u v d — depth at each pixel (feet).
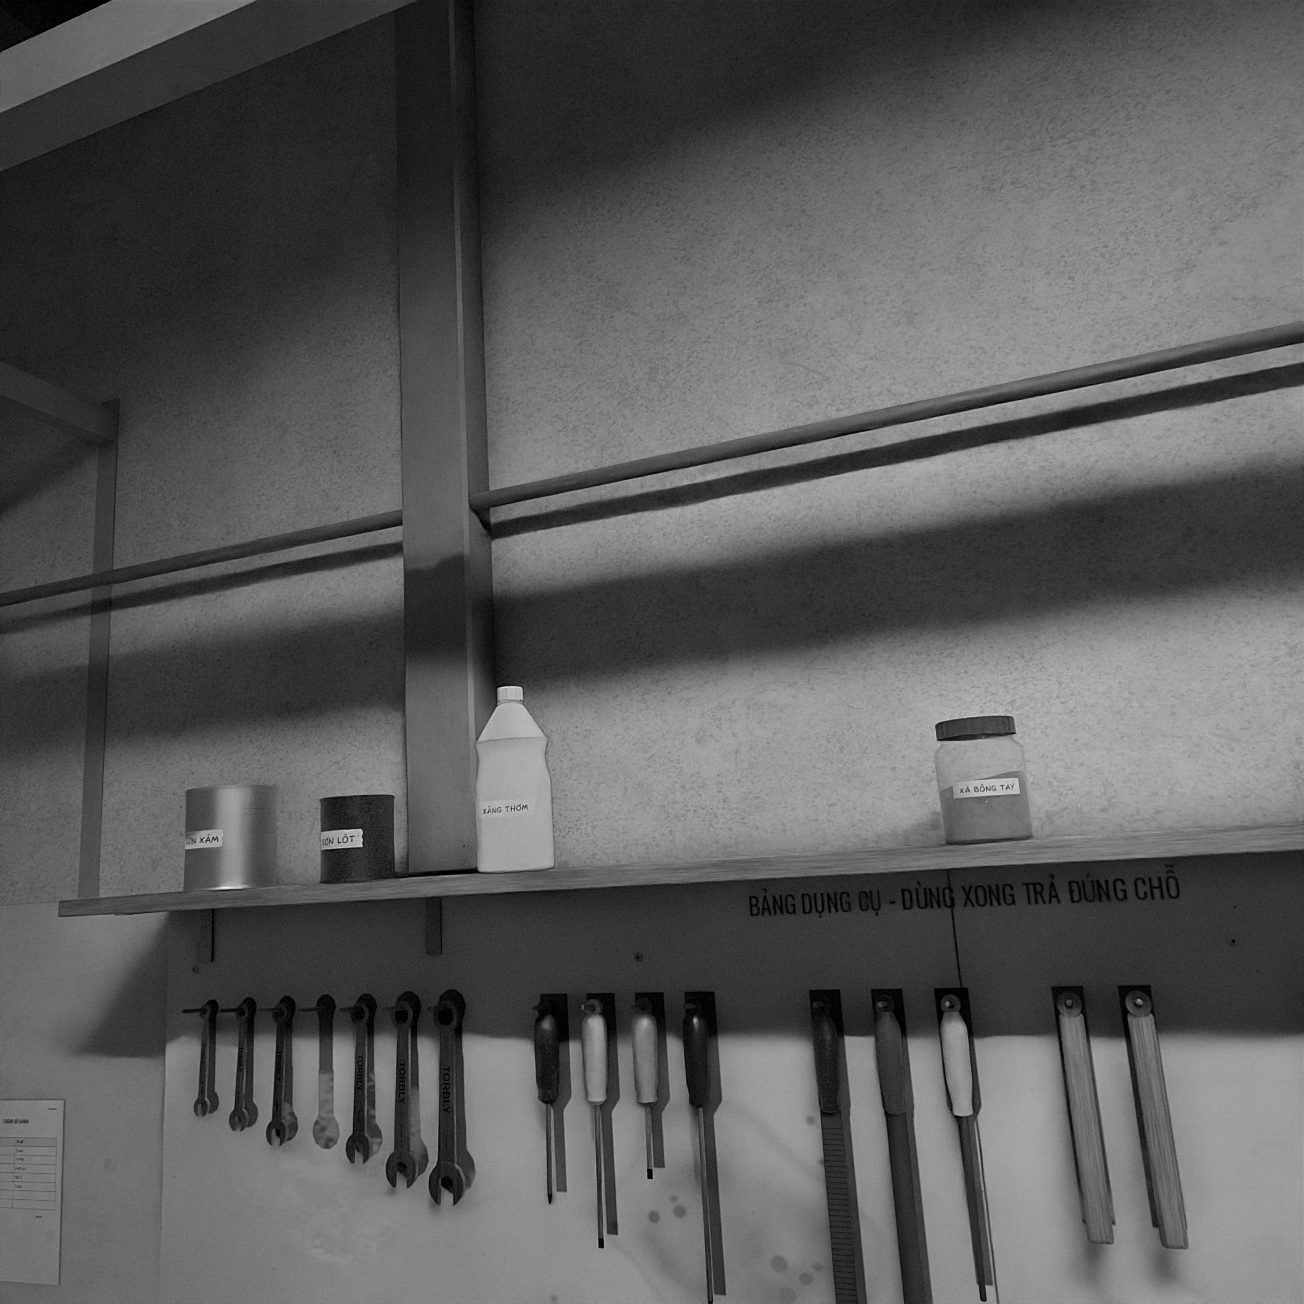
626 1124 3.691
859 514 3.846
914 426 3.823
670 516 4.131
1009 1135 3.237
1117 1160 3.120
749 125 4.284
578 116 4.612
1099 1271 3.091
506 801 3.628
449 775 4.077
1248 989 3.067
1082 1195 3.013
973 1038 3.319
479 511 4.355
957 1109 3.215
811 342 4.029
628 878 3.241
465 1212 3.862
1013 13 3.940
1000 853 2.854
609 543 4.212
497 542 4.408
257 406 5.041
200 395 5.197
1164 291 3.571
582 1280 3.659
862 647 3.760
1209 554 3.387
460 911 4.073
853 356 3.956
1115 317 3.618
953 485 3.733
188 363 5.265
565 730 4.149
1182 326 3.531
